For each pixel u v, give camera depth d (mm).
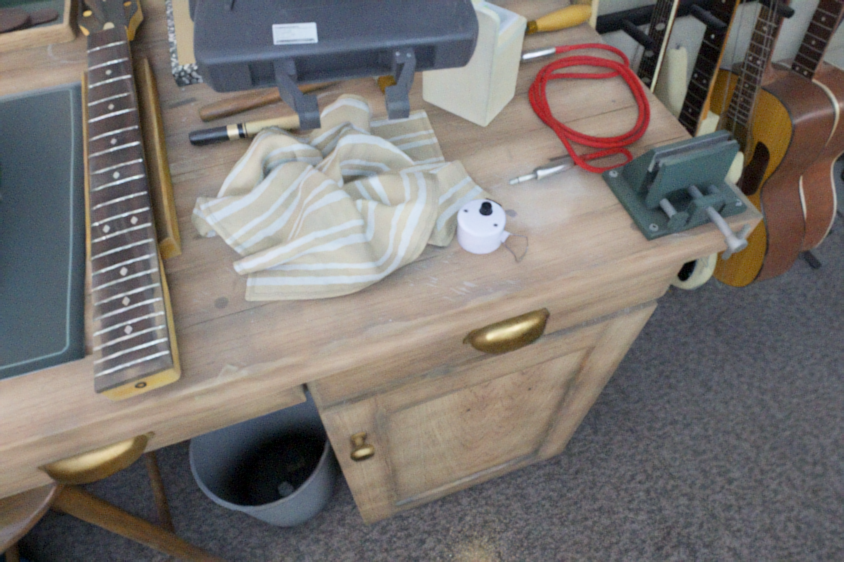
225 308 495
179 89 663
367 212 526
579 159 575
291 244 487
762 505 1255
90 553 1201
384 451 823
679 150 519
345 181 572
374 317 489
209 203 506
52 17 735
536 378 819
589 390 931
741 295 1566
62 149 601
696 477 1289
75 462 505
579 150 605
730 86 1215
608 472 1296
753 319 1523
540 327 612
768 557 1196
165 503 996
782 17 1052
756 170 1210
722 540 1215
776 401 1392
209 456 1094
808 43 1169
